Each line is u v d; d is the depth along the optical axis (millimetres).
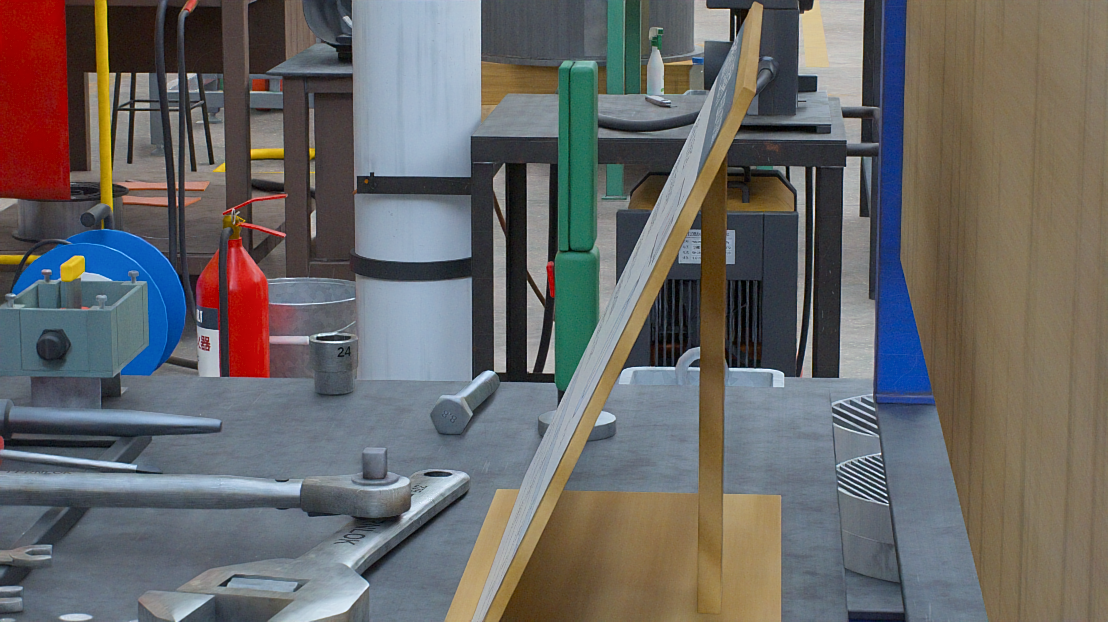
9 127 5743
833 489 1671
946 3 1410
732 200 4511
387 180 4575
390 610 1429
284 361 5216
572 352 1787
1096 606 723
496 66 9161
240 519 1603
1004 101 1041
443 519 1603
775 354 4419
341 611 1345
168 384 1958
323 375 1923
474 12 4614
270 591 1380
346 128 5988
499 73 9165
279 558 1443
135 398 1914
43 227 6243
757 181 4722
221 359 5003
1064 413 810
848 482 2164
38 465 1728
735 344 4658
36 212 6244
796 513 1617
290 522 1597
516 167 4991
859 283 6737
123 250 5327
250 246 6072
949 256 1354
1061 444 817
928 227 1543
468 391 1854
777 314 4406
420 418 1855
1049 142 867
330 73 5885
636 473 1709
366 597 1388
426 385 1955
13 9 5693
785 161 4354
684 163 1419
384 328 4666
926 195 1569
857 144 4385
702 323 1368
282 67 5987
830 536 1568
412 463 1734
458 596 1426
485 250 4424
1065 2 825
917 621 1410
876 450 2313
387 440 1794
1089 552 741
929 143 1546
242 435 1807
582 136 1758
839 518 1608
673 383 2713
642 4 9129
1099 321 726
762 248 4389
